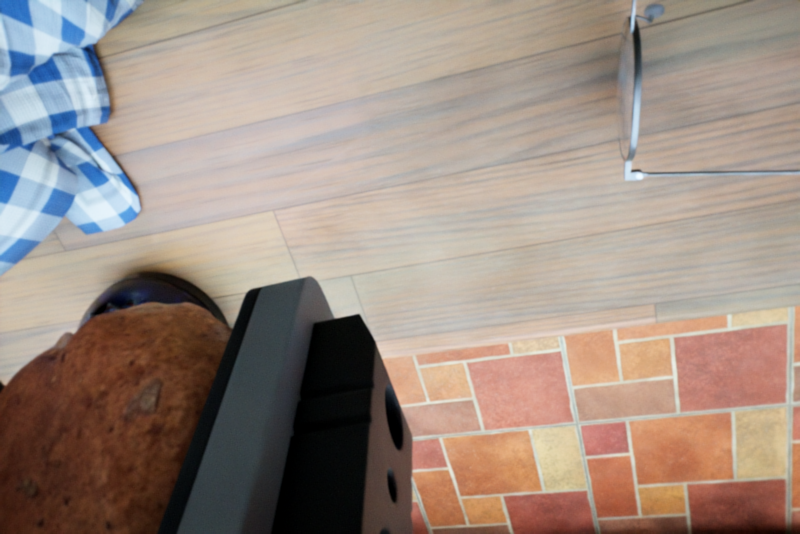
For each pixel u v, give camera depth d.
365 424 0.053
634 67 0.211
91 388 0.065
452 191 0.290
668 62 0.250
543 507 1.694
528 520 1.728
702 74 0.251
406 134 0.279
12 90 0.266
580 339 1.409
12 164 0.267
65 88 0.274
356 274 0.320
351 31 0.261
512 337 0.326
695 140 0.264
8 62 0.234
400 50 0.262
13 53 0.234
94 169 0.307
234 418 0.052
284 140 0.289
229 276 0.332
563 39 0.251
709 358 1.387
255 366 0.057
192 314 0.074
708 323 1.344
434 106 0.271
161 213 0.318
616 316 0.311
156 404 0.063
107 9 0.243
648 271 0.296
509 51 0.256
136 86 0.286
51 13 0.230
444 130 0.276
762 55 0.244
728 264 0.289
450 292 0.317
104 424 0.063
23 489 0.063
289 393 0.056
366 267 0.317
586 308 0.311
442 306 0.322
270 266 0.325
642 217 0.283
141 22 0.271
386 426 0.059
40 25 0.232
